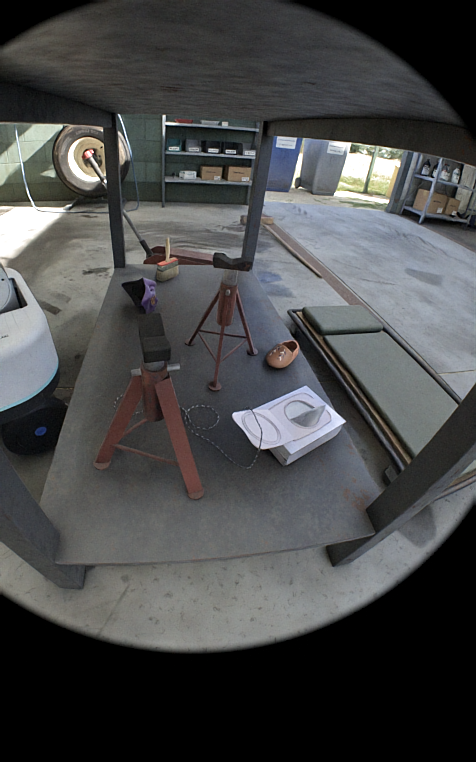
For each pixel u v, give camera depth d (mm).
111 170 1080
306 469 557
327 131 636
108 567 557
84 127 2586
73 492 496
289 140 4159
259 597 521
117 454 567
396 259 2275
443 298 1728
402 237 2889
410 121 392
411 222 3604
